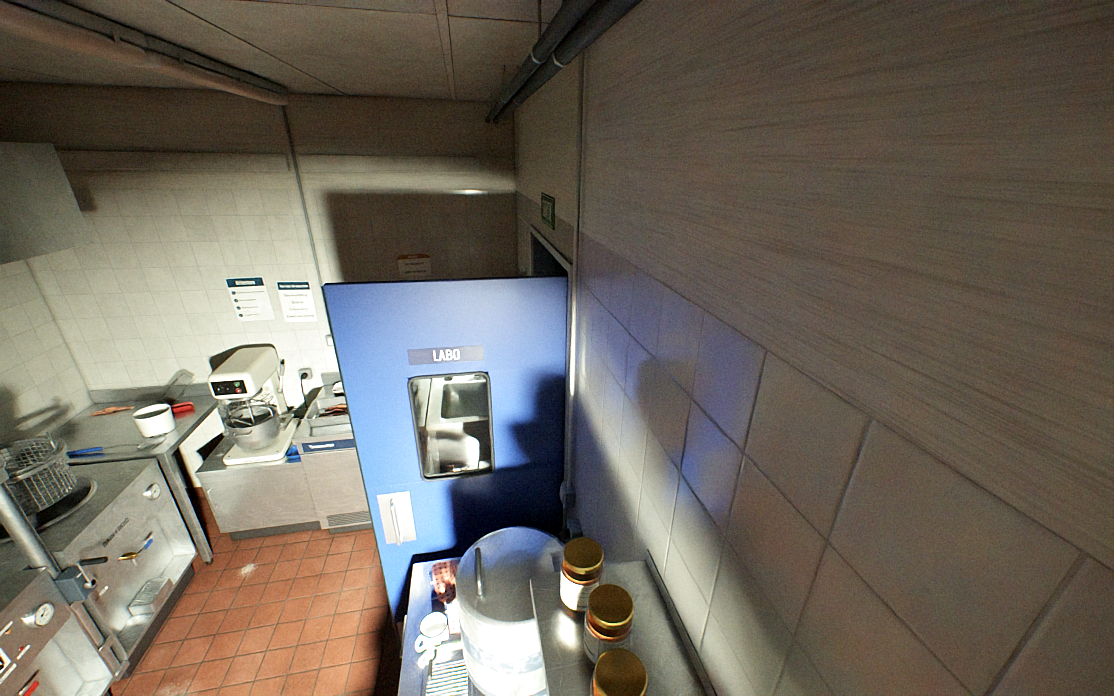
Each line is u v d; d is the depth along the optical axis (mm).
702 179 639
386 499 1757
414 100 2612
